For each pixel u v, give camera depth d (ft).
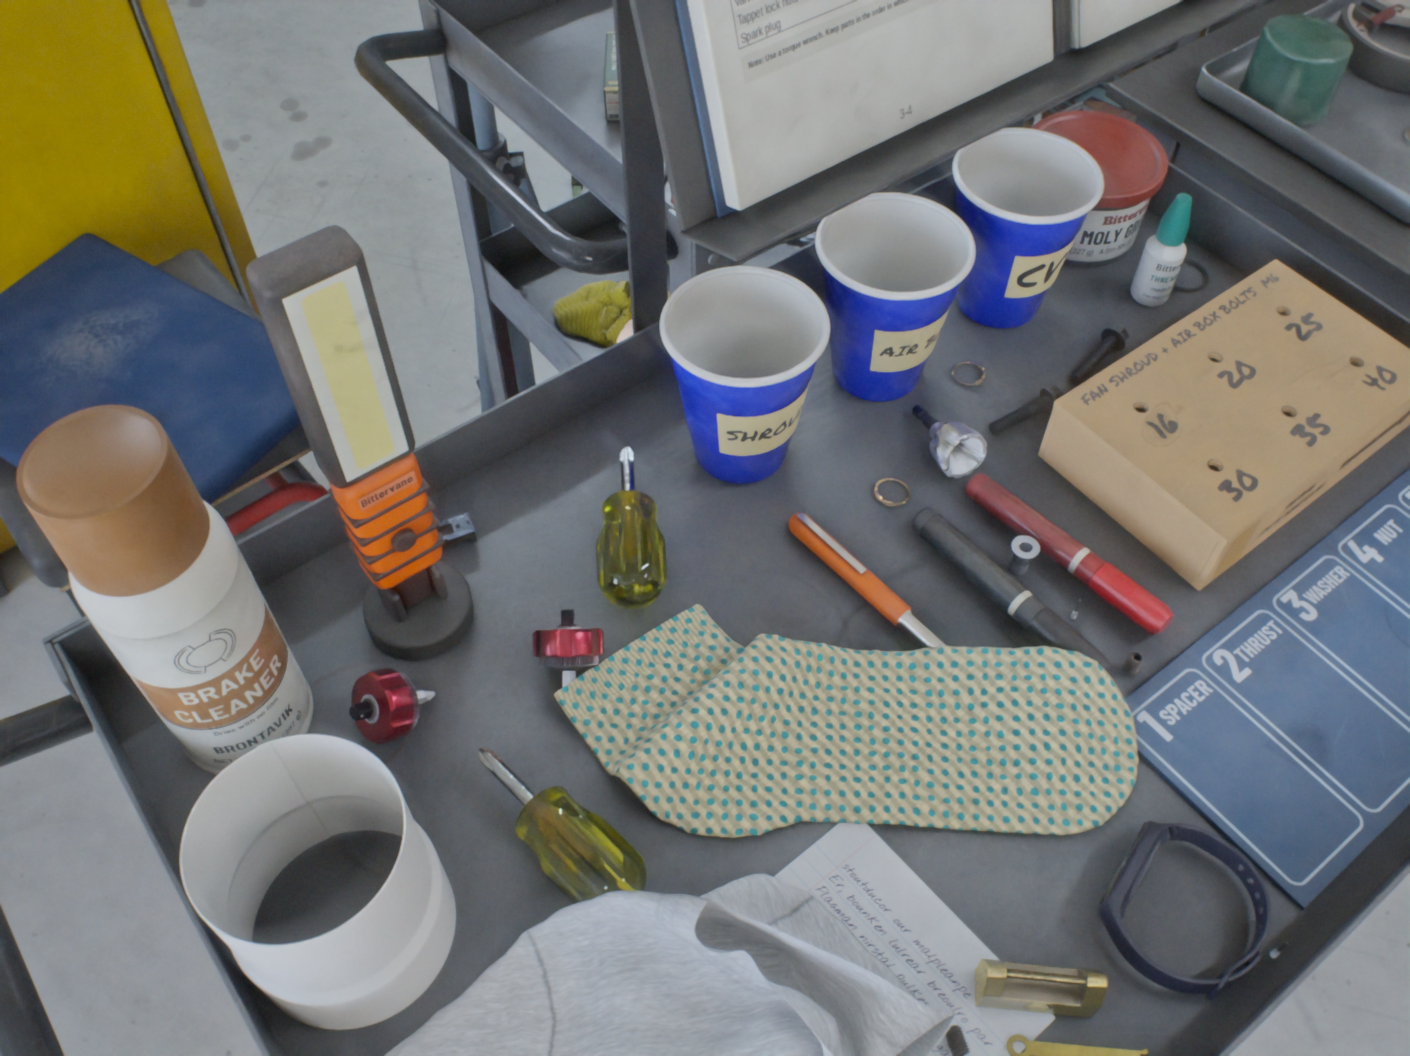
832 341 2.365
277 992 1.616
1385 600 2.135
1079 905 1.823
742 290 2.204
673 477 2.316
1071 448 2.254
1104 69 1.835
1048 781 1.910
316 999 1.610
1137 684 2.048
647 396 2.439
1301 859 1.852
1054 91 1.803
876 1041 1.640
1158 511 2.143
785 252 4.275
